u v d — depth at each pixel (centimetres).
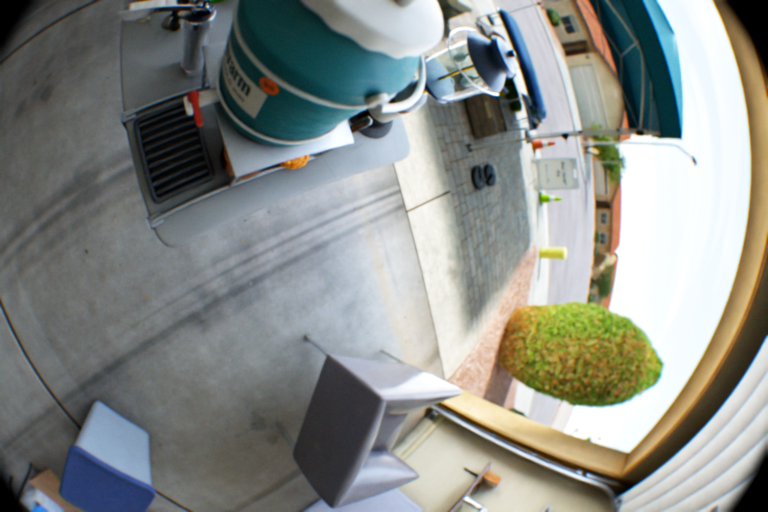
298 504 142.2
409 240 185.5
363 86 20.1
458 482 157.5
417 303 199.9
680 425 39.9
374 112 57.8
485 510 122.8
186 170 36.7
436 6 17.2
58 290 47.4
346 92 19.8
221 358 108.2
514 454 162.1
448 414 214.9
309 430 102.9
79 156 48.7
